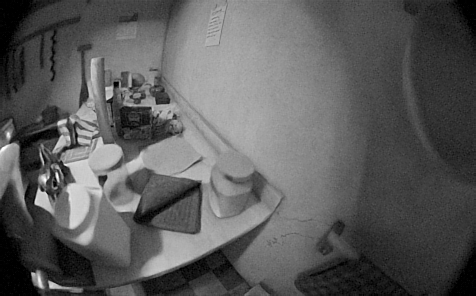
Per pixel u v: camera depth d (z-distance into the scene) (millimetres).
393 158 156
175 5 880
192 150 519
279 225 391
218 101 524
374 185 186
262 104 365
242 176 261
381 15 104
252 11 312
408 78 82
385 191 168
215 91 529
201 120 619
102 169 192
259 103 372
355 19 145
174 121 589
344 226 225
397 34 98
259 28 313
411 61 67
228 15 390
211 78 537
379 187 178
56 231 55
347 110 212
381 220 169
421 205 104
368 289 100
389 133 158
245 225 322
